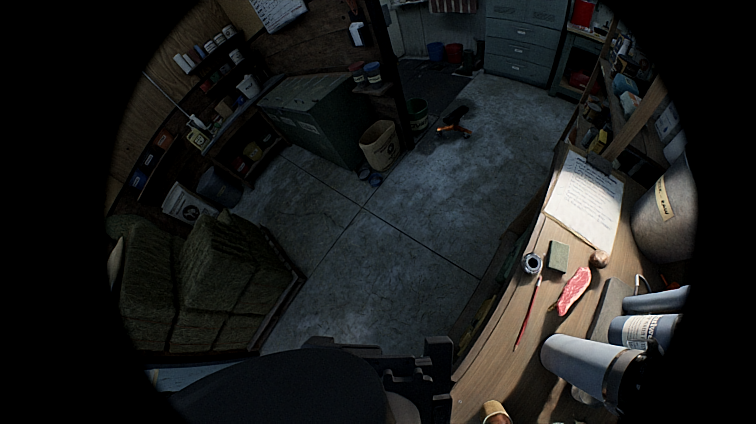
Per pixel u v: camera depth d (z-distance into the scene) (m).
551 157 1.384
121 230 0.598
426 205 1.475
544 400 0.232
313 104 1.112
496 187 1.396
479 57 2.202
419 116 1.644
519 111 1.699
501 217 1.287
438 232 1.357
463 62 2.202
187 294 0.672
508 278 0.384
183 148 1.512
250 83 1.525
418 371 0.097
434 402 0.107
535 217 0.423
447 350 0.121
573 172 0.415
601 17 0.755
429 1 1.668
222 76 1.470
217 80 1.349
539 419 0.215
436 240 1.335
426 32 2.349
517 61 1.699
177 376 0.570
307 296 1.376
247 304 1.021
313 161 2.079
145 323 0.415
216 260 0.753
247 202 2.131
